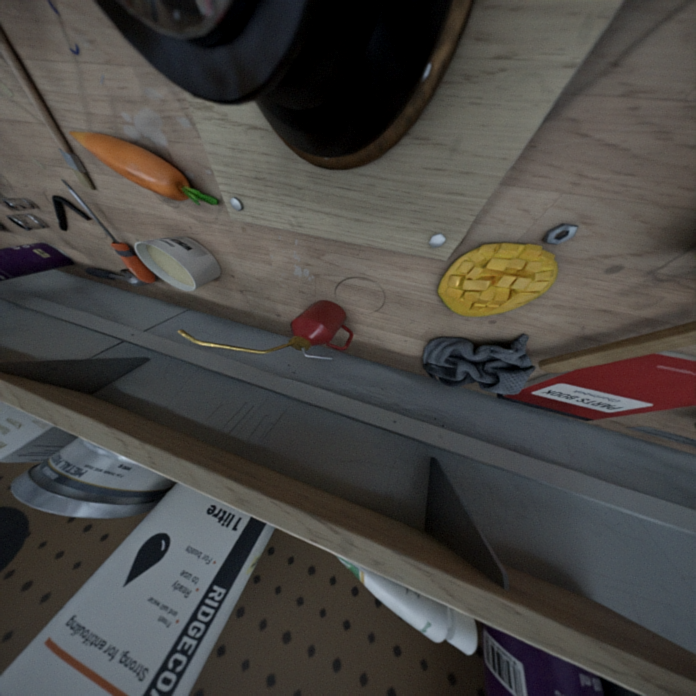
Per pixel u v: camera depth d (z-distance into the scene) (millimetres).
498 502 272
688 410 262
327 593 188
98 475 156
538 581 203
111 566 140
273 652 163
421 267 214
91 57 155
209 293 406
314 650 166
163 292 471
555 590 192
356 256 227
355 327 344
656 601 219
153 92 161
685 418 276
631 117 106
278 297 342
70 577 181
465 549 180
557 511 271
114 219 307
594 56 96
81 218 332
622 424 334
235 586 140
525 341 244
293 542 211
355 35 74
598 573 230
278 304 360
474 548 173
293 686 154
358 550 133
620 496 274
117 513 156
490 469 302
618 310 187
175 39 60
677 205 125
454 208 150
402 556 133
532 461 297
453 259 196
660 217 131
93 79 166
